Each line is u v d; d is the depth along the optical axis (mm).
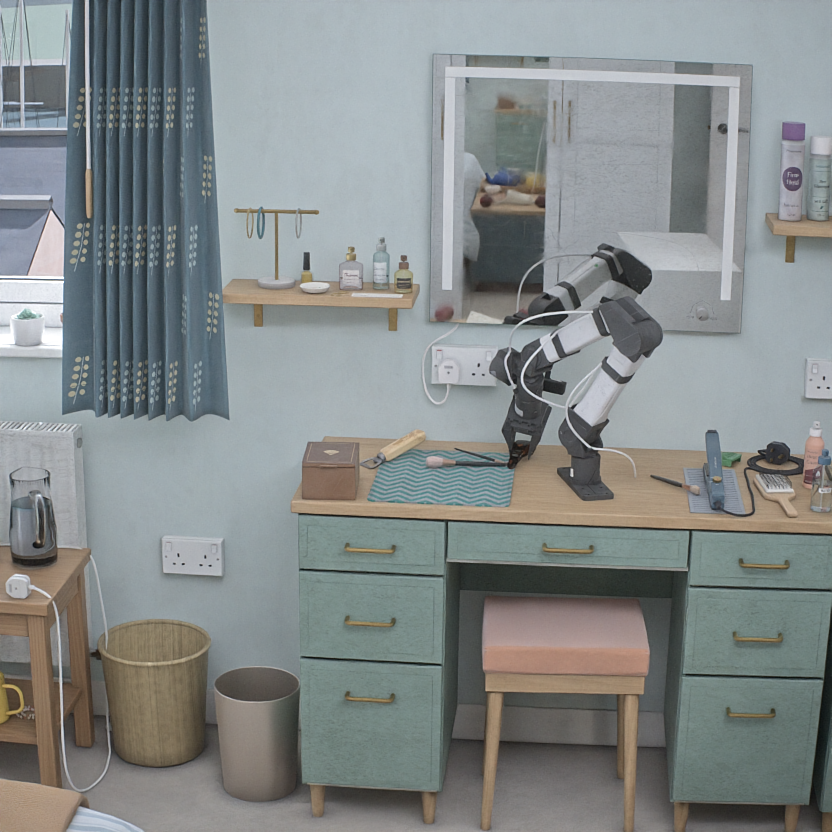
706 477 3685
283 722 3828
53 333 4153
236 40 3799
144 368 3838
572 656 3623
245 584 4151
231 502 4097
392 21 3754
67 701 3989
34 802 2561
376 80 3793
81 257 3816
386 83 3793
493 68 3725
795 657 3547
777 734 3598
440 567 3572
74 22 3653
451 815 3824
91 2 3697
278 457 4054
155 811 3812
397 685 3653
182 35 3631
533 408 3730
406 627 3614
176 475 4093
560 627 3728
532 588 4052
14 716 3900
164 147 3682
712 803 3871
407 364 3962
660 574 4011
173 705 3968
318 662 3658
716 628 3547
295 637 4175
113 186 3742
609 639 3665
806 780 3623
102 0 3659
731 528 3482
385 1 3743
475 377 3919
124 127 3700
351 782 3730
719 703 3592
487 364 3908
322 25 3771
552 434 3973
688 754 3631
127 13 3653
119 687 3963
